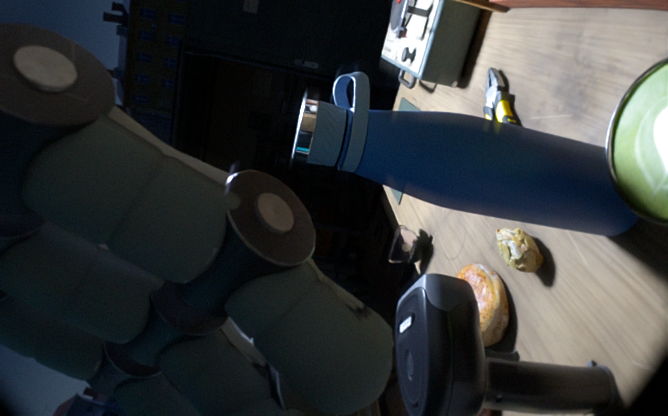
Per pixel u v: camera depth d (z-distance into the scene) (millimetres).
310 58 3157
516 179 226
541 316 320
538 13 422
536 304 331
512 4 452
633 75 271
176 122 4766
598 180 231
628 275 240
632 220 237
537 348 314
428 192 236
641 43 266
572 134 334
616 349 230
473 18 567
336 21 3070
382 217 3363
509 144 229
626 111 184
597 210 233
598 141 299
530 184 226
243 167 7303
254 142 7131
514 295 367
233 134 7076
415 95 839
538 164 227
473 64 578
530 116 407
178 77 4565
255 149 7179
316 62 3167
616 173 184
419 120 236
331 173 7328
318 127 229
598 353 246
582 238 295
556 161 230
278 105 6892
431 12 594
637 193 168
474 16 566
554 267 320
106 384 55
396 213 805
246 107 6903
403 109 897
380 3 3031
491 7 498
